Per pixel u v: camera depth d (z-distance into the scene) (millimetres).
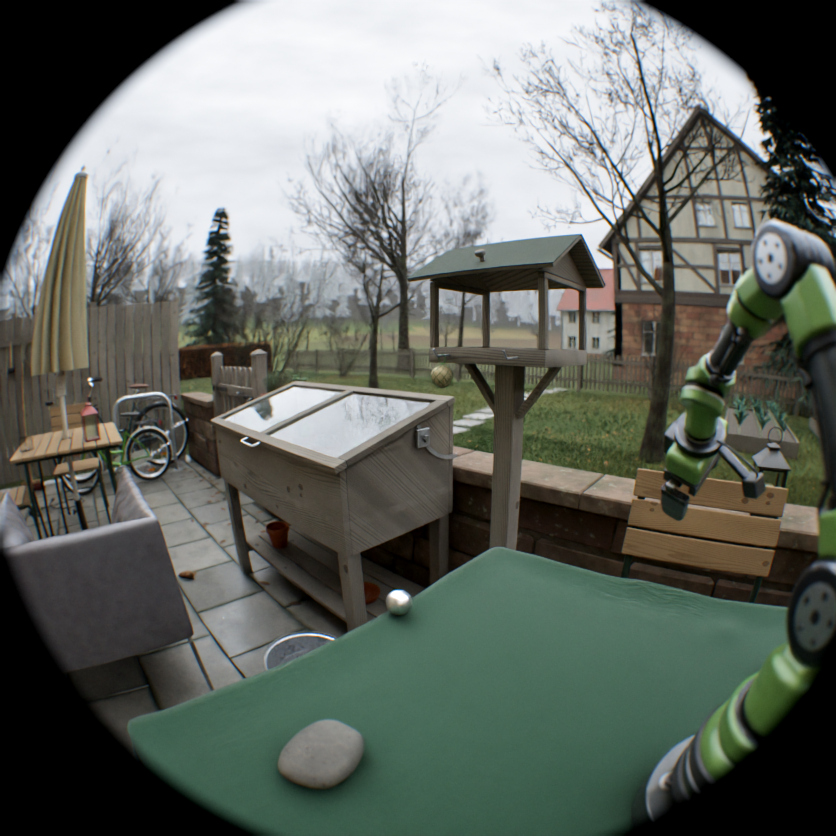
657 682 420
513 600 677
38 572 617
